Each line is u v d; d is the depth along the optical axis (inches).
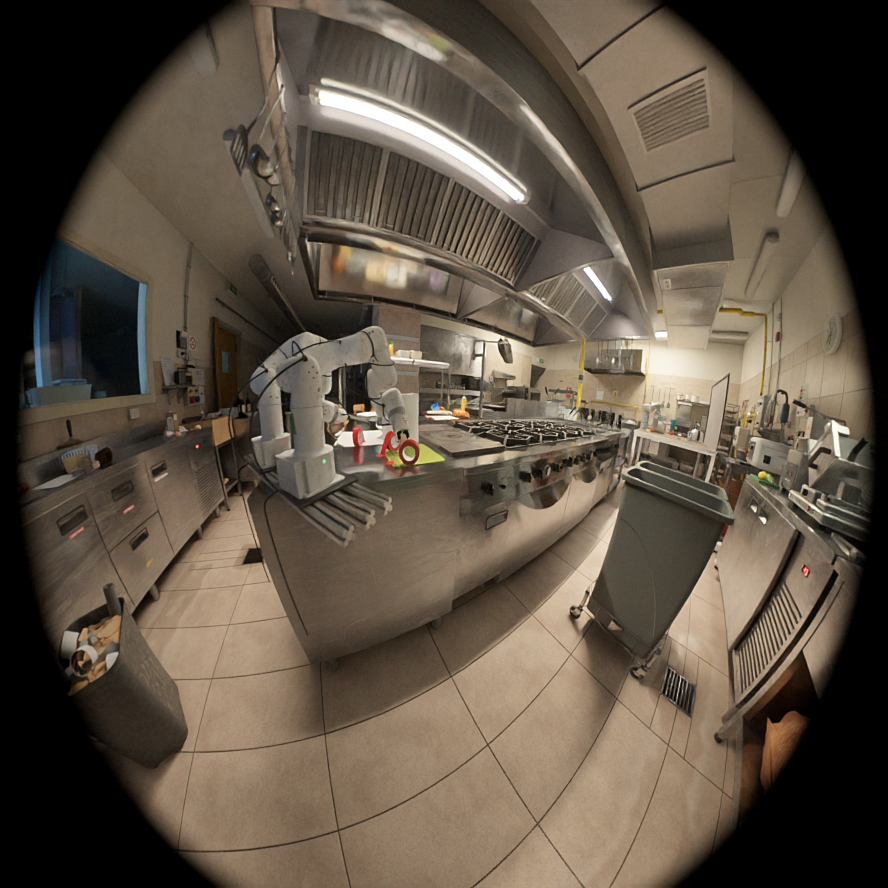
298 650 28.29
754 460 26.72
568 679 25.99
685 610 29.24
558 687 25.13
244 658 22.41
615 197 27.75
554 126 14.84
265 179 13.27
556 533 59.62
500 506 39.12
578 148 18.25
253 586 37.61
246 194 33.66
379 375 25.67
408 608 30.74
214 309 69.40
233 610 29.75
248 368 121.60
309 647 22.54
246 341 114.25
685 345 82.10
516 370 235.02
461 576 37.99
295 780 10.47
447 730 20.88
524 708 23.07
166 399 42.47
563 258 51.01
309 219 33.48
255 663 22.66
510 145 22.51
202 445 47.82
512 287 69.63
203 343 64.52
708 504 19.11
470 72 9.30
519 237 54.30
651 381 146.70
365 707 22.67
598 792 9.31
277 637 29.00
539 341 147.68
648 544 24.22
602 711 19.15
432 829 9.05
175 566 30.65
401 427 28.32
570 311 87.64
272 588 39.20
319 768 13.00
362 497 17.73
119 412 20.81
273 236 58.46
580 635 33.66
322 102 14.91
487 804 11.55
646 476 30.56
